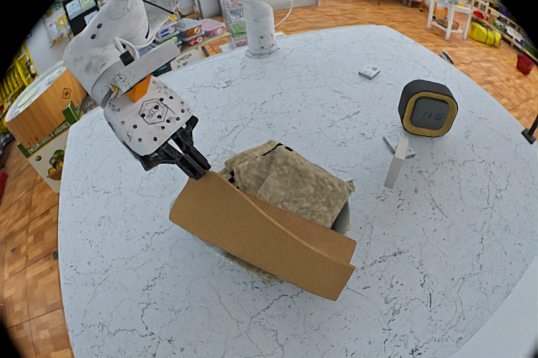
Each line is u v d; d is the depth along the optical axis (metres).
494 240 0.439
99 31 0.257
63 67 1.106
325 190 0.453
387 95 0.700
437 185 0.524
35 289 1.272
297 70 0.787
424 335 0.365
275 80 0.760
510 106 2.045
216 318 0.413
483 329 0.329
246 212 0.332
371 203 0.512
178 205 0.412
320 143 0.604
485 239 0.443
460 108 0.672
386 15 3.385
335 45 0.890
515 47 3.492
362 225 0.488
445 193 0.512
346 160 0.573
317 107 0.676
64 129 1.143
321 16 3.235
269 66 0.812
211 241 0.388
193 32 1.279
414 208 0.498
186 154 0.359
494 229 0.452
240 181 0.467
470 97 0.709
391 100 0.687
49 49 2.410
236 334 0.397
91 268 0.468
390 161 0.566
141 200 0.553
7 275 1.318
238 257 0.382
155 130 0.325
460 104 0.683
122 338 0.389
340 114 0.657
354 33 0.966
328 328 0.394
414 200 0.508
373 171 0.553
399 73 0.772
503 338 0.226
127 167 0.613
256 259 0.346
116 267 0.468
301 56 0.842
